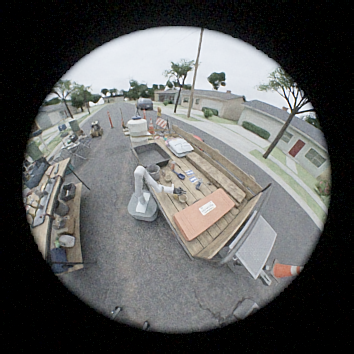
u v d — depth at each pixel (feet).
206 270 3.252
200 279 2.964
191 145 6.045
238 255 1.814
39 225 1.233
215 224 3.052
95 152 8.661
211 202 3.186
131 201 4.388
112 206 4.947
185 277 3.021
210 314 1.798
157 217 4.878
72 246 2.340
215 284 2.774
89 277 2.208
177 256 3.668
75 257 2.133
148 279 2.812
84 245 3.113
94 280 2.199
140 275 2.877
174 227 2.884
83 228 3.664
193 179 4.470
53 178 2.344
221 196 3.402
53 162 6.841
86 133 13.026
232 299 2.179
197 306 2.100
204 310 1.954
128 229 4.241
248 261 1.675
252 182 3.340
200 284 2.804
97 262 2.793
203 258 1.658
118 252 3.376
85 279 2.076
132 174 6.929
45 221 1.397
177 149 5.269
